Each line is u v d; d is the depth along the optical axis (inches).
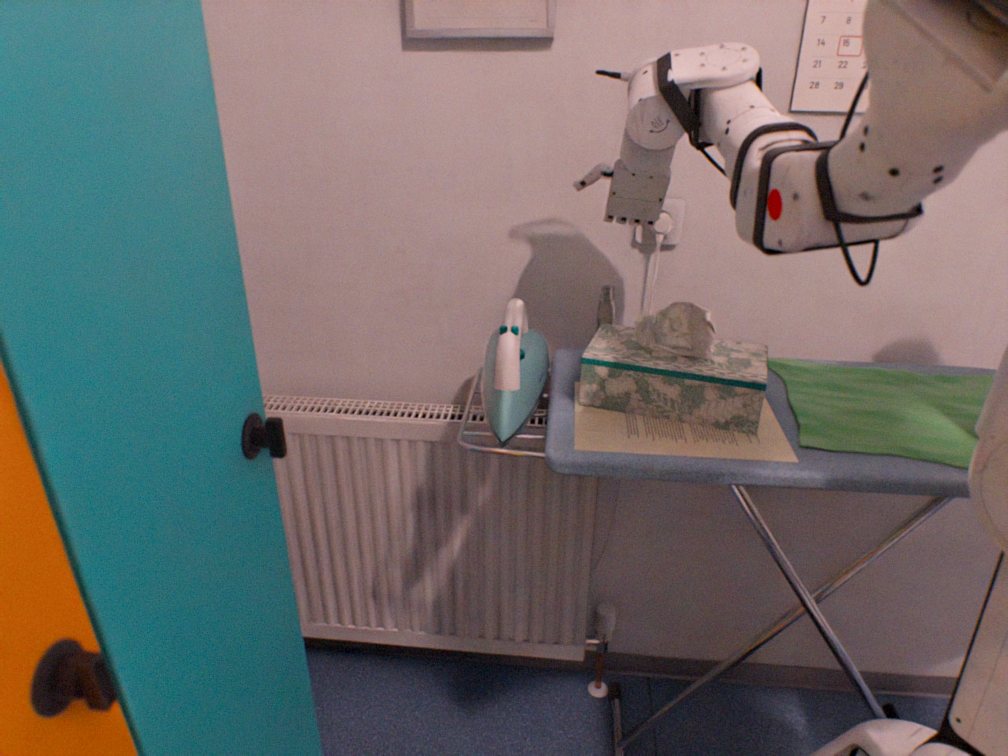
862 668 63.01
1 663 15.16
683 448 37.21
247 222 50.62
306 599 61.46
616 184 38.33
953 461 35.92
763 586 60.07
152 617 21.09
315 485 55.65
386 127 46.65
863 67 41.76
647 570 60.63
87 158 17.23
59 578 16.94
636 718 61.45
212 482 24.52
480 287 50.91
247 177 49.16
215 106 23.39
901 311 48.32
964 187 44.34
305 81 45.90
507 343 39.02
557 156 46.30
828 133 43.86
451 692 63.95
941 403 41.64
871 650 61.97
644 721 56.78
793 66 42.43
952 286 47.18
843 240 23.66
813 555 58.10
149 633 20.96
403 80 45.23
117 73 18.18
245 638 27.77
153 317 20.46
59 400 16.69
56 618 16.88
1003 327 48.01
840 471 35.25
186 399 22.53
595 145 45.74
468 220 48.84
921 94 18.32
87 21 16.90
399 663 66.95
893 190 21.07
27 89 15.13
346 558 58.72
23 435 15.58
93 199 17.54
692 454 36.67
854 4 40.37
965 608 58.87
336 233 50.28
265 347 55.00
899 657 61.99
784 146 25.61
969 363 49.41
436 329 52.75
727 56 32.42
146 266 19.98
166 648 21.94
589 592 57.52
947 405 41.38
